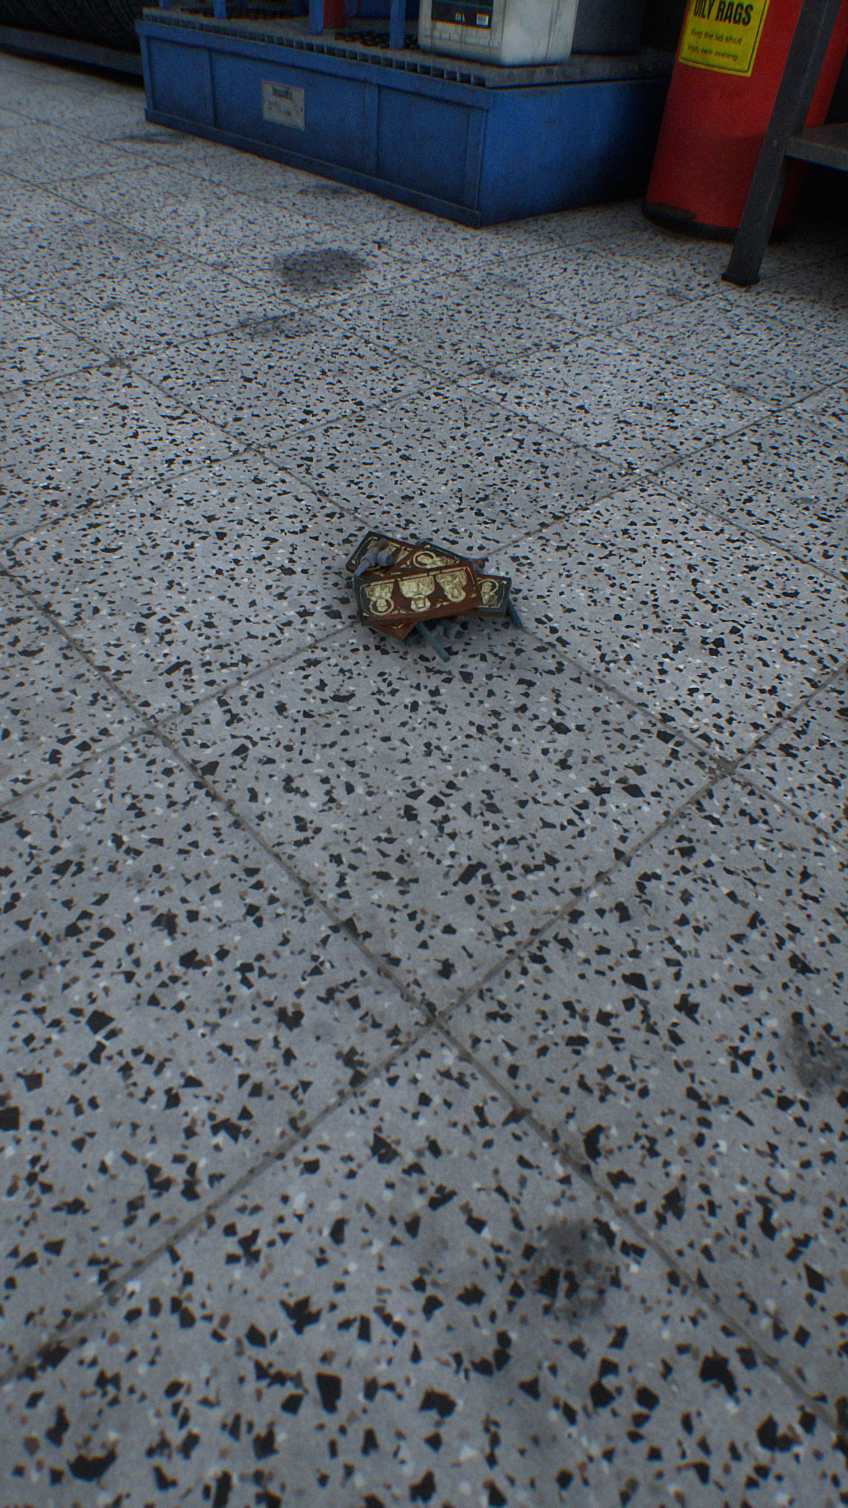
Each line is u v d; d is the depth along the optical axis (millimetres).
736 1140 436
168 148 1889
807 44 1143
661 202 1588
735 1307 382
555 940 514
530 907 529
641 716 653
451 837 564
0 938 495
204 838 553
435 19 1420
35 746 600
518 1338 371
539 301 1275
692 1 1387
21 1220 392
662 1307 382
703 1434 348
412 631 709
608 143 1613
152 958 492
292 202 1598
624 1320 377
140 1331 365
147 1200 402
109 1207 399
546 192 1583
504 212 1543
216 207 1554
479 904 529
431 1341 369
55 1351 357
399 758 610
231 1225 397
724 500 887
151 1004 472
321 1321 372
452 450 929
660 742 634
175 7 1970
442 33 1423
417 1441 343
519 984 493
